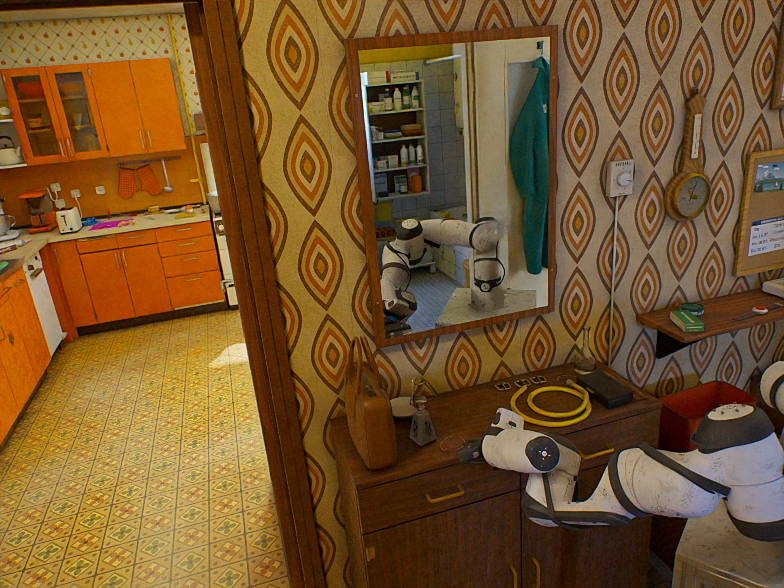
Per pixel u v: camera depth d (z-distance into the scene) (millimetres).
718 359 2091
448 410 1675
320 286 1557
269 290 1508
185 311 5068
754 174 1867
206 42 1366
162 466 2997
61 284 4658
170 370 4080
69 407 3690
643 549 1792
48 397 3847
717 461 920
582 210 1730
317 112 1419
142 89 4607
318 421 1680
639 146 1722
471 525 1550
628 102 1666
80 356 4455
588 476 1625
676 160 1776
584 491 1638
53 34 4610
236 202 1496
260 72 1354
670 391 2068
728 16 1679
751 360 2144
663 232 1845
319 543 1811
